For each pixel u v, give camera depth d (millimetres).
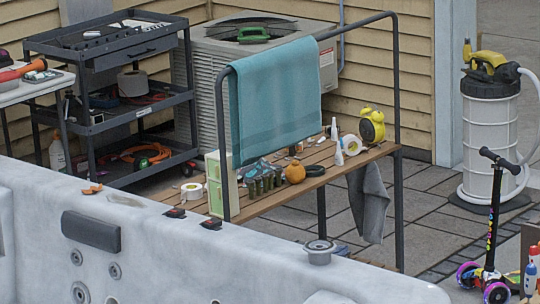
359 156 4853
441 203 6497
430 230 6196
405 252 5980
